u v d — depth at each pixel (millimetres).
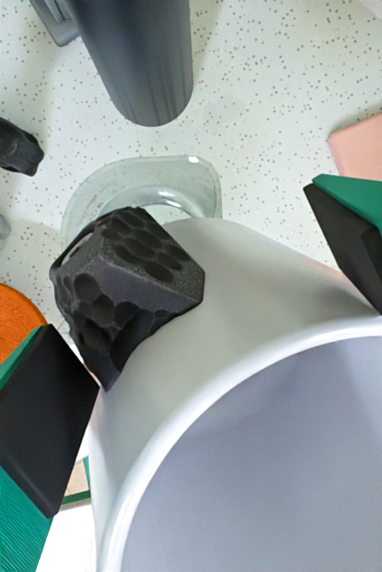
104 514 73
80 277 87
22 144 379
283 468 151
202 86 414
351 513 129
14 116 416
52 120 416
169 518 129
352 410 143
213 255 112
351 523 127
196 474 153
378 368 131
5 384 76
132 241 96
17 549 64
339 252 79
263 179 414
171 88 355
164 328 90
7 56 416
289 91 413
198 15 413
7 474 68
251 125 414
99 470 83
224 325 78
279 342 68
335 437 146
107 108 415
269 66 413
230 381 68
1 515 64
